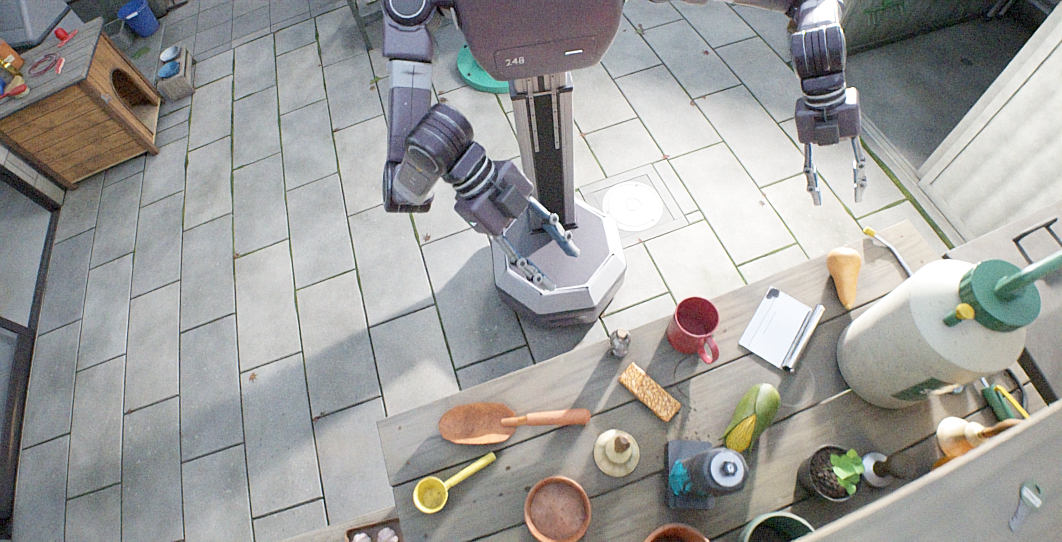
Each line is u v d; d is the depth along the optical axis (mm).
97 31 2345
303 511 1675
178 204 2482
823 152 2099
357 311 2030
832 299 932
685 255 1953
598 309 1751
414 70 832
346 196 2335
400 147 870
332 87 2742
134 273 2303
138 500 1759
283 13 3222
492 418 909
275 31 3122
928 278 660
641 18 2680
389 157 876
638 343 947
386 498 1664
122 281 2291
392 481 884
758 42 2481
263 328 2053
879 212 1922
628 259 1977
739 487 589
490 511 840
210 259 2272
